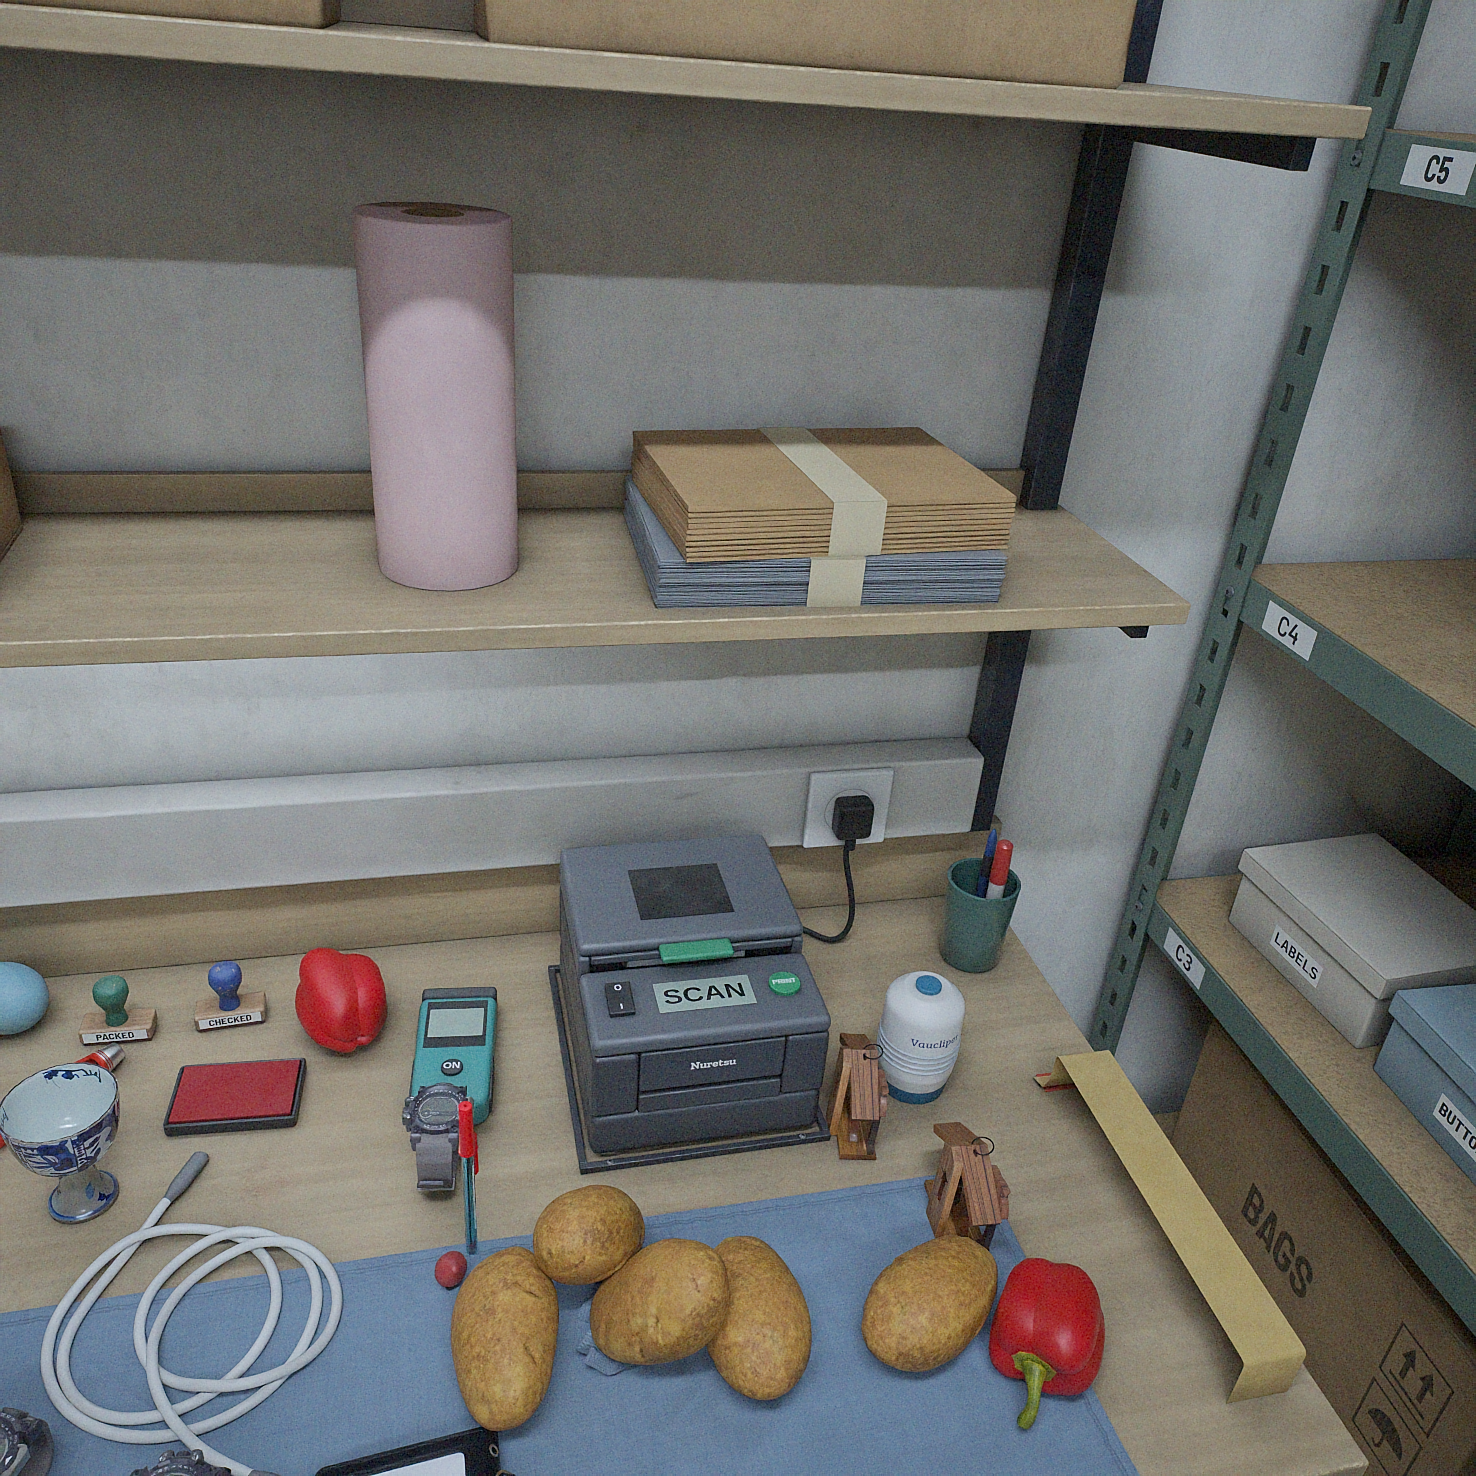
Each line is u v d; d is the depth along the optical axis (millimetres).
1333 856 1299
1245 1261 904
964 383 1080
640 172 937
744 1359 805
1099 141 971
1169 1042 1588
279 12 614
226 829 1075
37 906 1100
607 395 1014
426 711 1117
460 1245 922
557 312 973
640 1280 815
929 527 895
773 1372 802
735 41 663
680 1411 824
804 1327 826
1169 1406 853
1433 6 1012
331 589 862
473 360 803
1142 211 1041
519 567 920
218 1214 933
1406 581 1198
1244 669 1311
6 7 578
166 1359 831
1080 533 1073
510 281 811
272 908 1157
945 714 1251
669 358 1010
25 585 832
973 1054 1136
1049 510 1121
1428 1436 1079
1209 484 1188
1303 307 1085
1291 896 1238
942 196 997
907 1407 838
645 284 978
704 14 654
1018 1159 1032
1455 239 1120
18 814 1032
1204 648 1247
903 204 993
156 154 861
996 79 700
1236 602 1195
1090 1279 865
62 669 1023
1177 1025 1575
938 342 1056
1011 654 1192
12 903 1064
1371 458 1216
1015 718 1274
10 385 911
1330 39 1006
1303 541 1247
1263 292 1102
